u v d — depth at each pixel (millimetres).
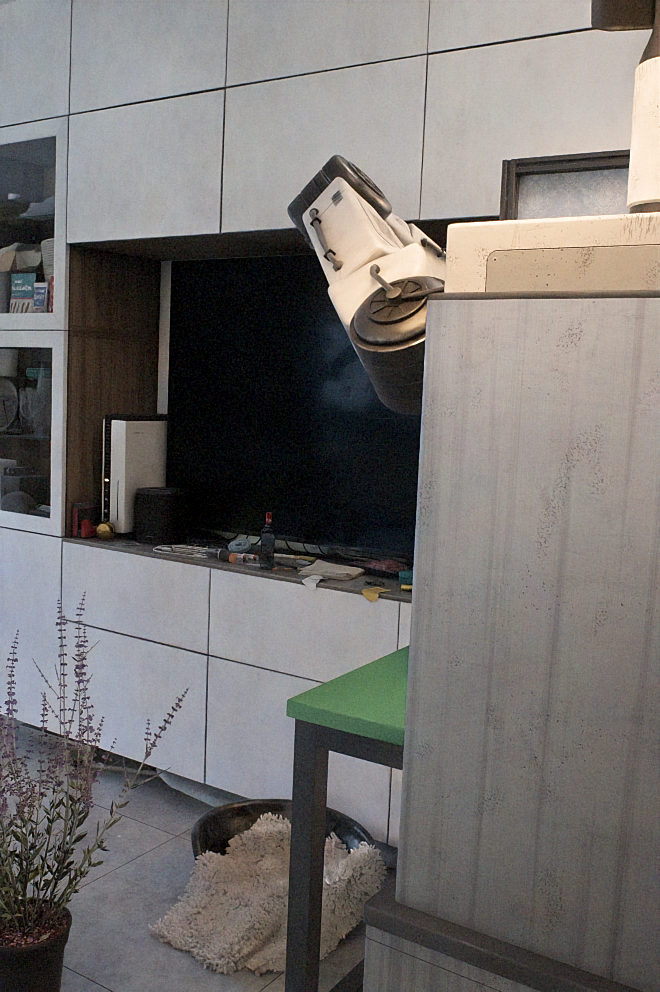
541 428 637
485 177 2153
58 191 2894
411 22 2224
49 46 2876
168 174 2655
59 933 1889
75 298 2945
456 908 697
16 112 2974
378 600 2383
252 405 2892
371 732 1395
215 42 2536
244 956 2066
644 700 611
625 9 812
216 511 2997
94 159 2805
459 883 694
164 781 3033
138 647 2844
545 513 639
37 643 3090
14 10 2950
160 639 2793
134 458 2989
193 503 3045
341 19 2324
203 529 3225
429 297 676
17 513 3100
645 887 618
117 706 2910
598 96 2003
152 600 2799
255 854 2389
